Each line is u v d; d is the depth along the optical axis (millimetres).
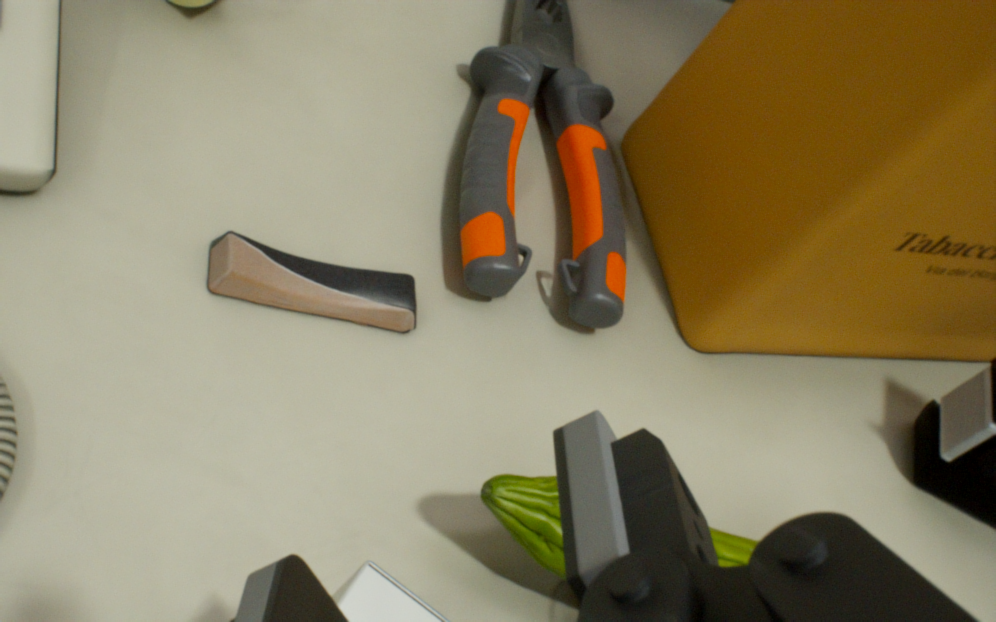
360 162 472
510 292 471
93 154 421
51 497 353
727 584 134
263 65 476
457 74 522
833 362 531
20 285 383
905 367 551
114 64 445
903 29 406
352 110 484
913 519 503
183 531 365
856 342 523
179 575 358
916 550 494
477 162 472
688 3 626
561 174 518
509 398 444
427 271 458
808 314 490
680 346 496
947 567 497
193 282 411
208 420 388
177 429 381
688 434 473
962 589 494
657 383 480
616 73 570
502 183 466
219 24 477
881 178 413
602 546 144
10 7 399
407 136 490
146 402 381
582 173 495
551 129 530
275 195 446
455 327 450
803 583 120
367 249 451
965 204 439
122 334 390
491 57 507
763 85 464
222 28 477
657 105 519
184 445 380
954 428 495
